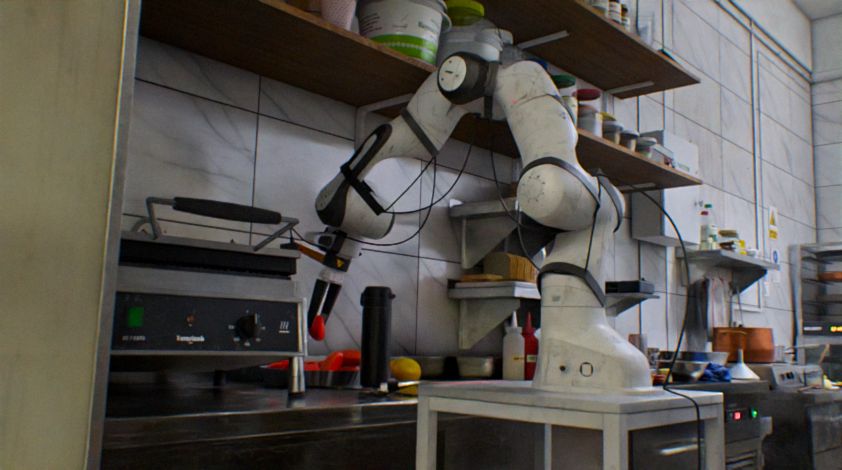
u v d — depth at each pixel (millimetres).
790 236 4889
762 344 3318
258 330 1306
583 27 2555
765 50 4790
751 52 4576
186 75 1736
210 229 1752
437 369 2273
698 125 3916
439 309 2320
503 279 2273
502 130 2312
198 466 1126
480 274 2303
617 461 1030
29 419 663
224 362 1411
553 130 1348
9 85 672
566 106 1400
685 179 2918
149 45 1674
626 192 3200
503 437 1620
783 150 4911
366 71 1834
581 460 1842
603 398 1104
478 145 2499
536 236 2521
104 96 734
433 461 1265
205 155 1757
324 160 2023
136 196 1625
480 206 2302
